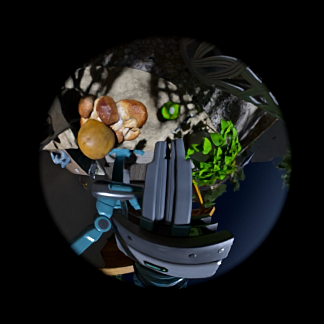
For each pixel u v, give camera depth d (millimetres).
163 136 232
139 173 1964
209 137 181
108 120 62
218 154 114
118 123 92
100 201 155
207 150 120
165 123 185
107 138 66
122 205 282
